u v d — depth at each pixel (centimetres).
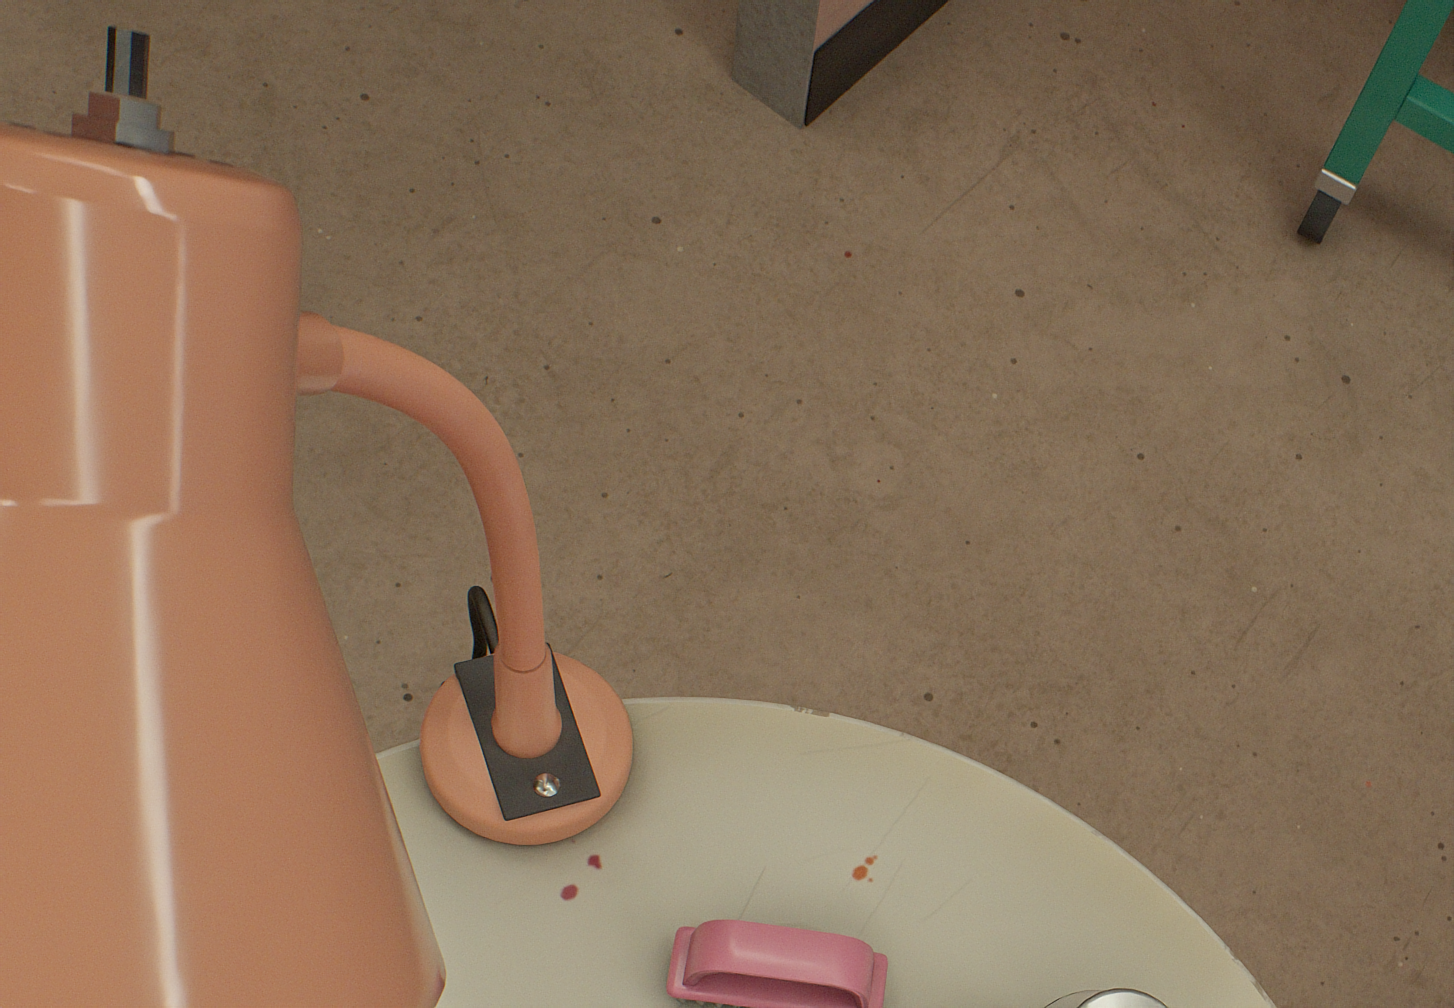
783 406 159.4
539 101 163.3
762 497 155.7
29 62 151.0
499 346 153.8
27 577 33.2
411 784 69.2
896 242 168.6
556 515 149.9
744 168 166.8
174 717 34.2
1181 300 175.4
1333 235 183.6
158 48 154.7
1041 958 73.7
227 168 34.5
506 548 55.7
